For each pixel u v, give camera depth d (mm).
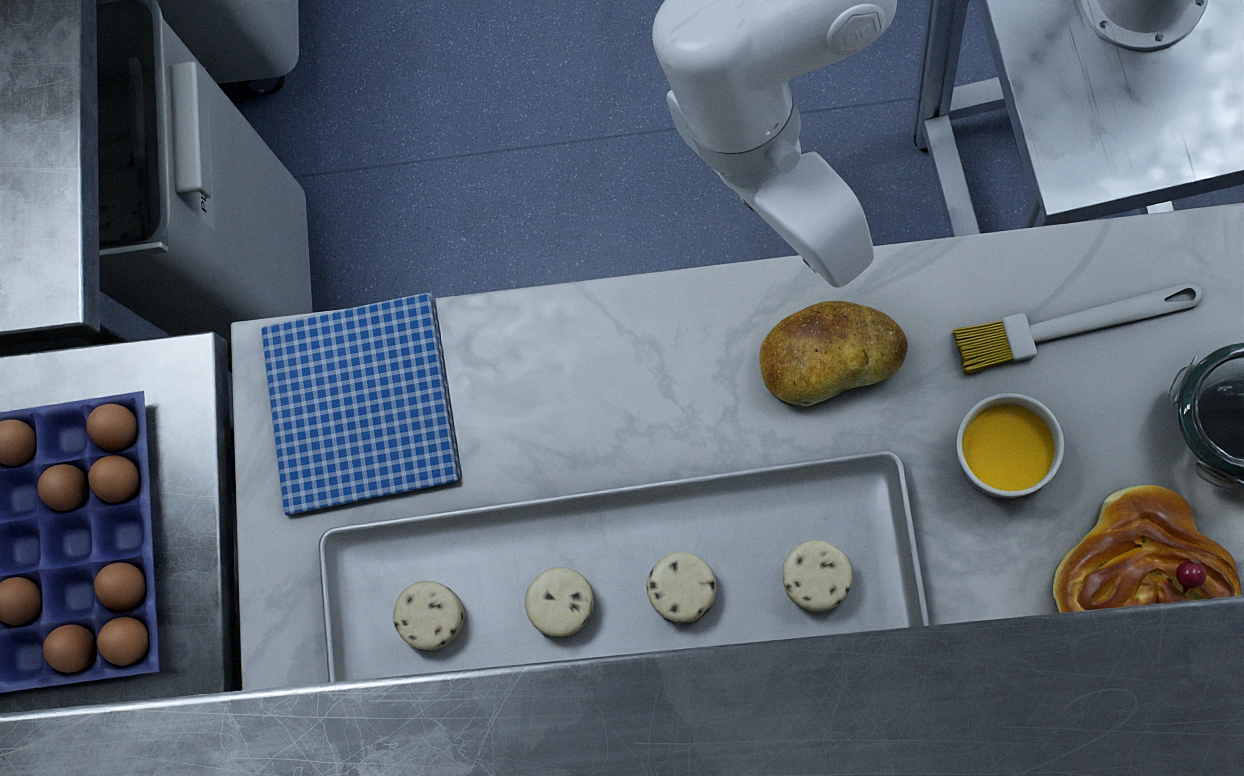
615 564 1448
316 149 2558
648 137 2495
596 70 2529
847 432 1450
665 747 604
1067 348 1442
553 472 1474
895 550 1420
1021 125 1616
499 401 1495
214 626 1482
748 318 1483
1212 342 1427
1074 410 1429
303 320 1524
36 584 1498
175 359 1543
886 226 2418
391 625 1461
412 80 2564
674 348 1486
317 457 1493
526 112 2528
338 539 1474
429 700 619
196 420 1527
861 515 1431
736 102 1051
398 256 2503
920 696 597
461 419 1496
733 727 603
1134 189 1587
